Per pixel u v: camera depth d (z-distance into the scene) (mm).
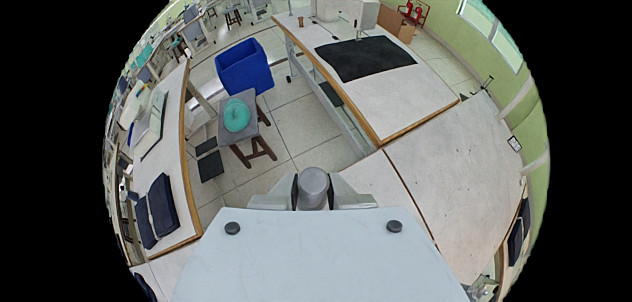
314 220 63
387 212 67
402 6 2015
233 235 50
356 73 621
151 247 363
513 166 508
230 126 853
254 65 1126
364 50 680
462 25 1318
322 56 660
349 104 590
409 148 527
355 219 64
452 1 1049
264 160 1306
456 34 1588
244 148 1338
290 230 57
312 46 694
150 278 297
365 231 57
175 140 540
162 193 422
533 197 980
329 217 65
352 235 55
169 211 404
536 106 534
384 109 574
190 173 1262
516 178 485
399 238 52
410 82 626
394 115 567
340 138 1365
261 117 1228
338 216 65
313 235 55
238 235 51
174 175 491
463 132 556
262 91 1427
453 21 1428
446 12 1397
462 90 1634
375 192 483
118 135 1520
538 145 763
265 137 1369
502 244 385
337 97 1396
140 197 447
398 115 567
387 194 481
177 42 1505
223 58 1145
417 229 55
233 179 1255
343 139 1363
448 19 1490
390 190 484
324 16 745
